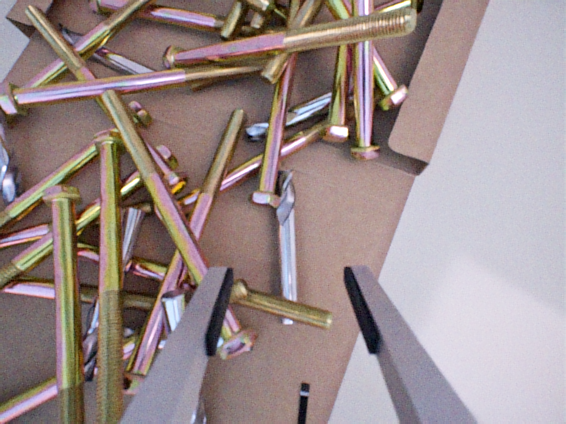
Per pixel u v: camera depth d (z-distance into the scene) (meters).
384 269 0.161
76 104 0.200
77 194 0.154
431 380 0.060
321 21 0.199
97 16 0.215
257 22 0.171
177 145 0.187
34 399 0.146
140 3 0.188
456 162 0.171
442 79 0.164
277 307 0.143
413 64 0.186
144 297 0.157
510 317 0.151
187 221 0.145
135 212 0.158
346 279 0.100
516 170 0.167
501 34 0.186
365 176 0.173
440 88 0.163
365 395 0.149
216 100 0.192
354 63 0.150
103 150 0.165
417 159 0.172
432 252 0.161
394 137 0.159
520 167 0.167
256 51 0.154
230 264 0.168
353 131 0.180
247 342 0.123
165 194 0.145
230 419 0.150
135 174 0.168
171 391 0.059
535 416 0.141
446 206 0.166
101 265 0.136
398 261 0.161
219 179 0.161
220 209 0.176
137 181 0.168
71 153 0.192
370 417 0.146
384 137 0.177
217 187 0.160
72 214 0.151
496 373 0.146
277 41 0.145
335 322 0.156
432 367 0.063
